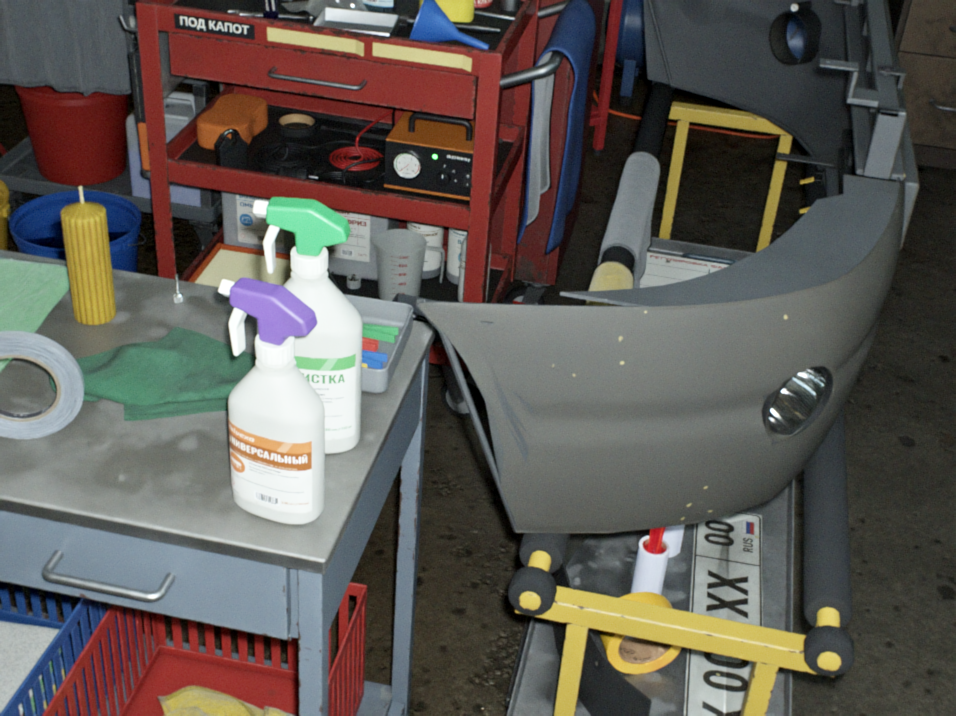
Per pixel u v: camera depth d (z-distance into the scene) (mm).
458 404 2855
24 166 3452
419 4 2595
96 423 1382
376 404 1444
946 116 4033
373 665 2252
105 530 1269
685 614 1494
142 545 1283
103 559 1305
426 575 2449
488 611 2380
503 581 2449
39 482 1296
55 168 3348
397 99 2476
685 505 1503
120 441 1359
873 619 2430
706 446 1439
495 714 2180
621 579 2038
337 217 1243
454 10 2554
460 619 2359
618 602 1503
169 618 2314
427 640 2310
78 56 3000
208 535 1247
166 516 1266
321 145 2815
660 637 1490
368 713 1892
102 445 1351
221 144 2649
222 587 1290
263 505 1260
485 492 2666
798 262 1434
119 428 1377
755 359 1388
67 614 1957
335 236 1238
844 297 1425
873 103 1591
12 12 2975
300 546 1242
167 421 1393
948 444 2915
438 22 2426
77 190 3299
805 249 1461
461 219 2561
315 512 1266
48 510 1271
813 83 2506
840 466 1662
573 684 1563
